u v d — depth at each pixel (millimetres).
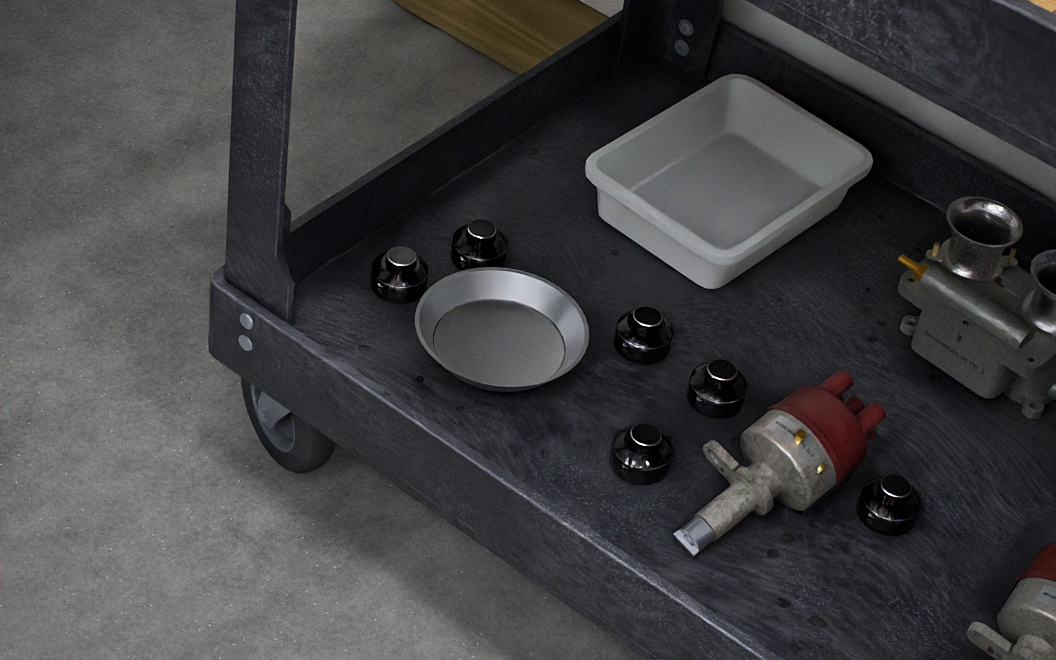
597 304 1963
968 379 1901
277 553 1938
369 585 1925
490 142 2089
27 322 2111
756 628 1710
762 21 2221
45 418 2023
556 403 1865
